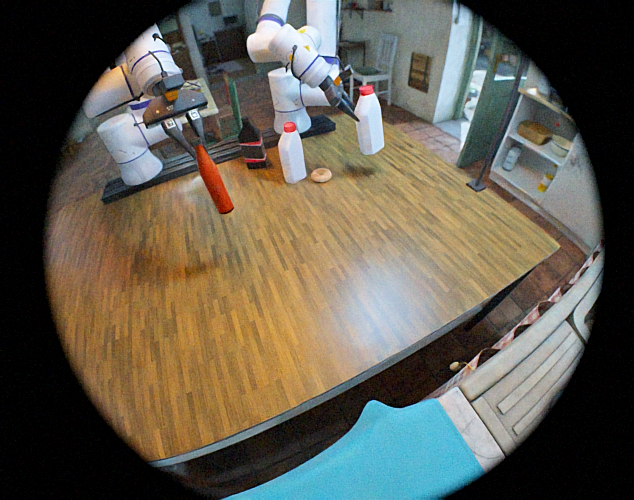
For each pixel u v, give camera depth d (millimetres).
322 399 995
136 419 494
